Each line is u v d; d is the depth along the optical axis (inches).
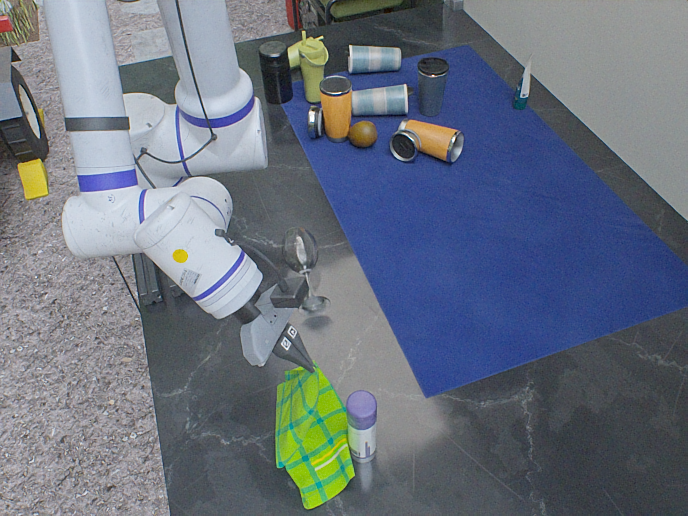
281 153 65.58
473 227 57.23
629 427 43.28
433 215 58.45
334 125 64.58
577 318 49.81
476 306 50.88
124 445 76.48
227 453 42.64
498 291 51.92
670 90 54.83
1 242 101.46
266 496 40.54
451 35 82.25
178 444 43.18
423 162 63.94
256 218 58.78
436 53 79.05
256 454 42.54
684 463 41.42
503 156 64.32
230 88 45.79
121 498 71.95
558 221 57.51
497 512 39.49
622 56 59.41
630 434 42.92
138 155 48.57
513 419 43.90
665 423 43.43
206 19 40.49
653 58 55.71
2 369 84.53
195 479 41.43
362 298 51.78
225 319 50.60
